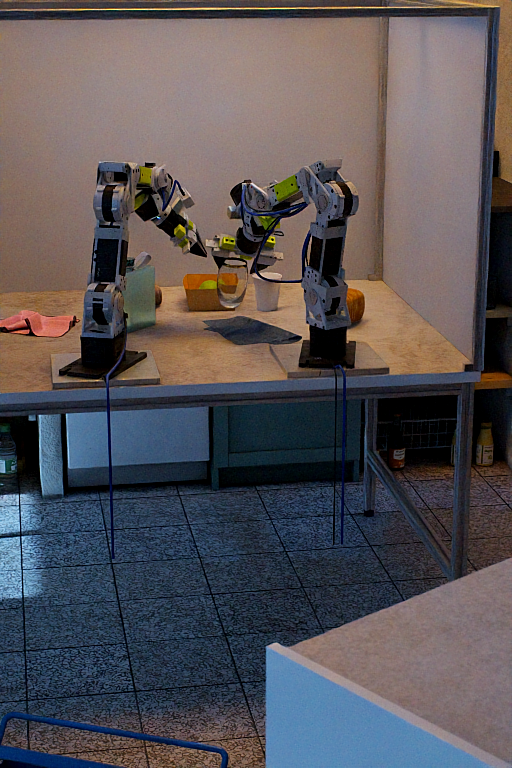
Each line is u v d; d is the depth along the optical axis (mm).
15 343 3607
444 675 1599
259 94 4091
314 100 4120
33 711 3335
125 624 3761
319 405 4648
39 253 4121
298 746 1628
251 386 3295
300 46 4071
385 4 4060
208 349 3552
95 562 4139
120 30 3982
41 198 4078
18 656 3592
